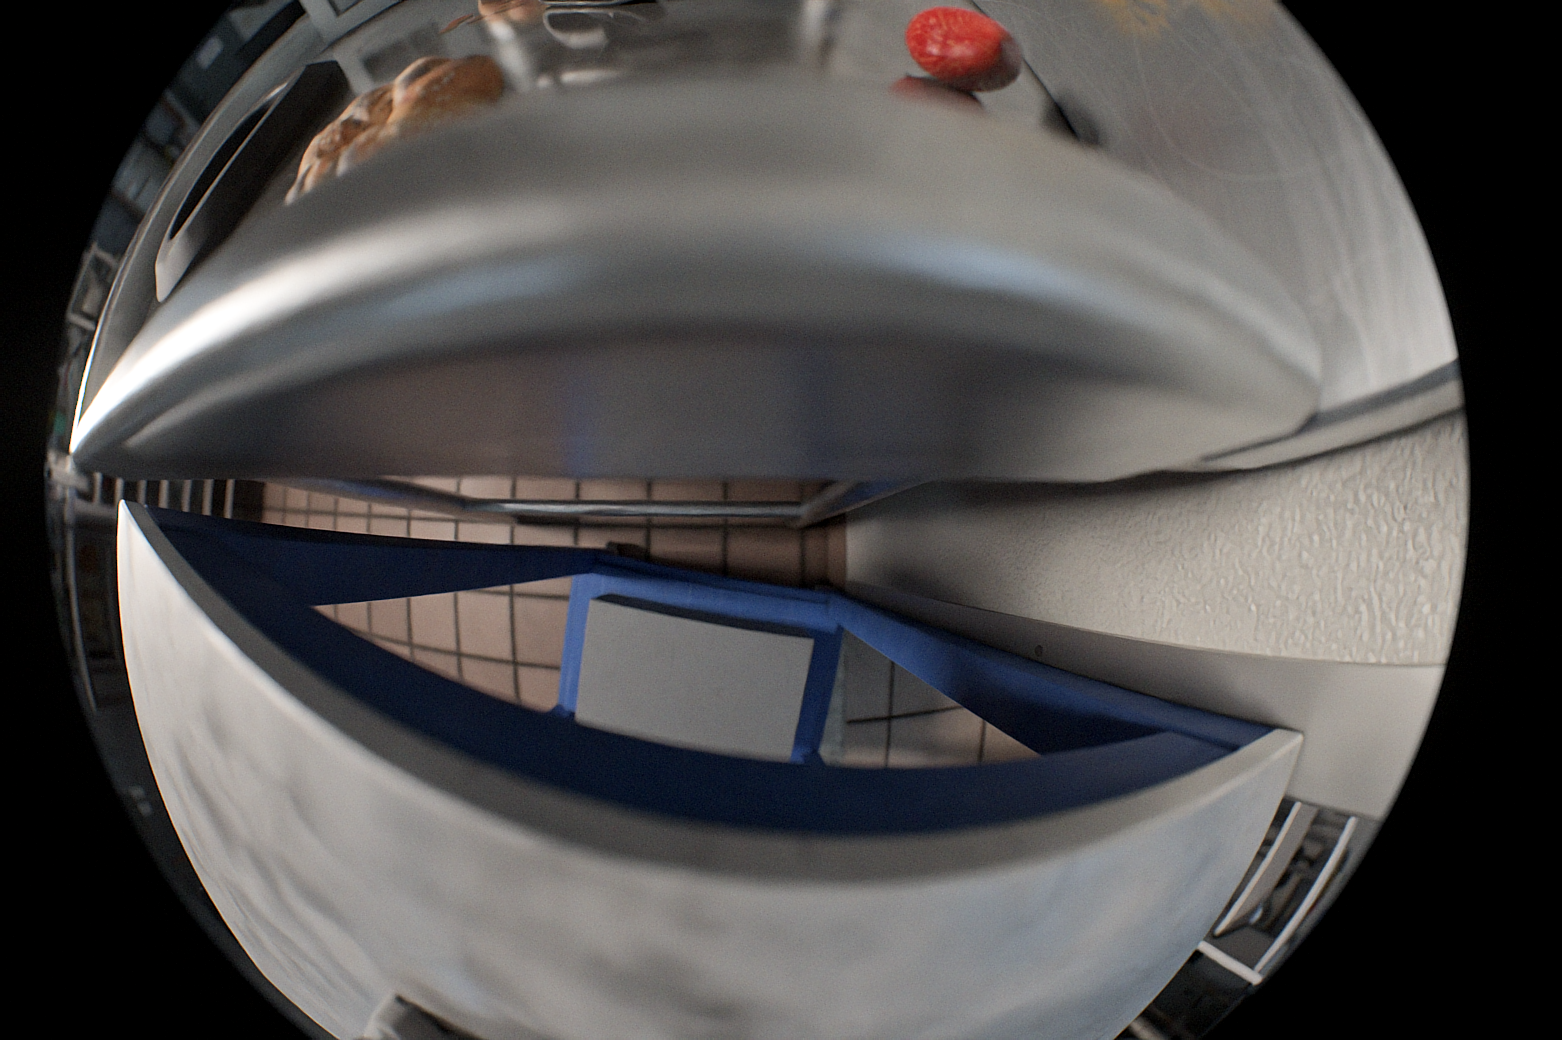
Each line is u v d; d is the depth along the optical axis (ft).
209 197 0.214
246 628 0.170
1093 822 0.173
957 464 0.304
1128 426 0.186
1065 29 0.270
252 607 0.211
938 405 0.175
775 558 3.086
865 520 2.246
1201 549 0.418
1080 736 0.473
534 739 0.247
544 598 2.968
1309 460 0.227
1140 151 0.264
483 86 0.267
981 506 1.117
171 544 0.171
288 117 0.279
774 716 1.935
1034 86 0.380
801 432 0.222
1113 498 0.624
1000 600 0.996
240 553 0.345
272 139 0.274
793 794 0.247
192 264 0.253
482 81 0.262
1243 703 0.279
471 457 0.267
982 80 0.298
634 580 2.317
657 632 1.967
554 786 0.199
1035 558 0.862
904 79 0.353
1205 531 0.412
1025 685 0.651
